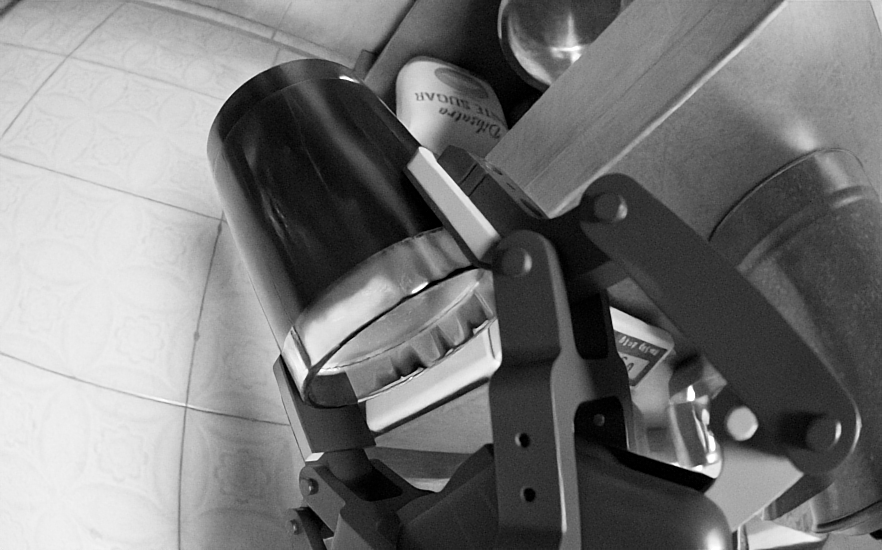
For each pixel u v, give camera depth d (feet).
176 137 2.199
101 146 1.867
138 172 1.944
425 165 0.333
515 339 0.253
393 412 1.444
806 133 0.766
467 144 2.469
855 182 0.747
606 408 0.282
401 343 0.510
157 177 2.002
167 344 1.634
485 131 2.496
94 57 2.085
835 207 0.747
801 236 0.800
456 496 0.265
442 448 1.634
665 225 0.202
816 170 0.799
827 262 0.739
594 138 0.883
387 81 2.993
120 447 1.295
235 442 1.590
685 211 0.975
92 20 2.207
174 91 2.357
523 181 1.375
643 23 1.054
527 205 0.317
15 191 1.433
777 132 0.769
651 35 1.023
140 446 1.348
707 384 1.892
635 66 1.061
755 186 0.914
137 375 1.487
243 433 1.630
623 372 0.288
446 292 0.470
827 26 0.524
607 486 0.206
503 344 0.258
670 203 0.948
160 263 1.795
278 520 1.503
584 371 0.244
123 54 2.247
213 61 2.704
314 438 0.388
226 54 2.821
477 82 2.811
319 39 3.255
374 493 0.403
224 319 1.853
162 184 2.001
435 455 1.937
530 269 0.253
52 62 1.852
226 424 1.609
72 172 1.693
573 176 0.914
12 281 1.278
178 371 1.605
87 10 2.217
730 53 0.620
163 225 1.897
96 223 1.674
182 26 2.719
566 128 1.257
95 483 1.155
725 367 0.171
